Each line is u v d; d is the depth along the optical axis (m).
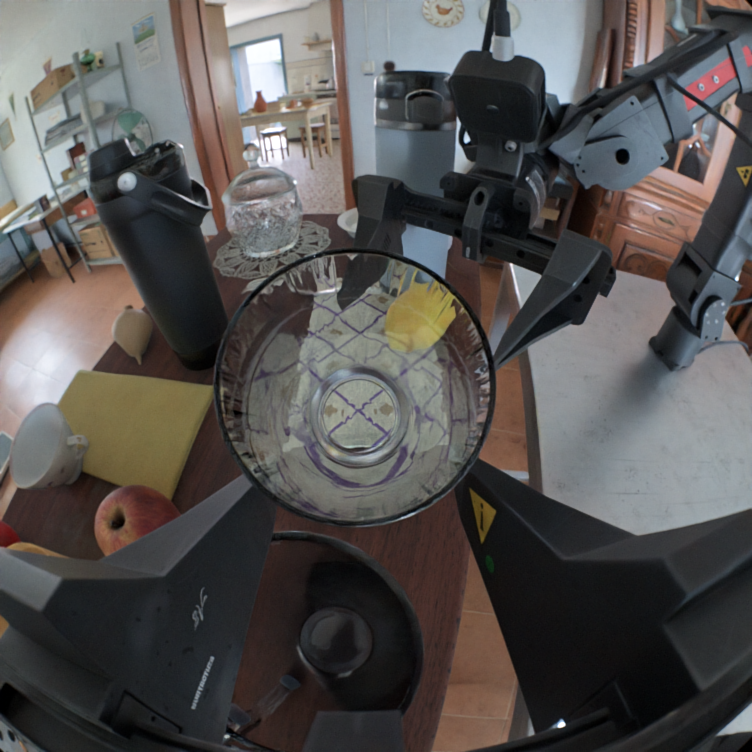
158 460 0.277
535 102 0.120
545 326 0.177
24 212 2.274
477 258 0.200
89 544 0.218
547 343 0.362
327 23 3.412
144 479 0.264
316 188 3.124
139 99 1.571
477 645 0.767
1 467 1.073
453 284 0.438
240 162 2.475
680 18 0.446
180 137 1.795
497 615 0.067
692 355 0.302
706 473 0.233
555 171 0.212
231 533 0.069
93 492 0.254
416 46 1.186
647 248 1.152
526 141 0.153
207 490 0.262
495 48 0.112
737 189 0.168
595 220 1.232
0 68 0.980
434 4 0.983
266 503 0.088
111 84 1.460
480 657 0.740
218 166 2.029
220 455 0.285
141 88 1.504
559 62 1.036
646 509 0.224
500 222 0.188
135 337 0.355
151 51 1.282
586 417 0.294
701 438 0.260
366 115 1.534
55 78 1.064
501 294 0.543
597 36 0.830
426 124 0.250
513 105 0.130
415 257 0.354
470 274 0.453
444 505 0.250
